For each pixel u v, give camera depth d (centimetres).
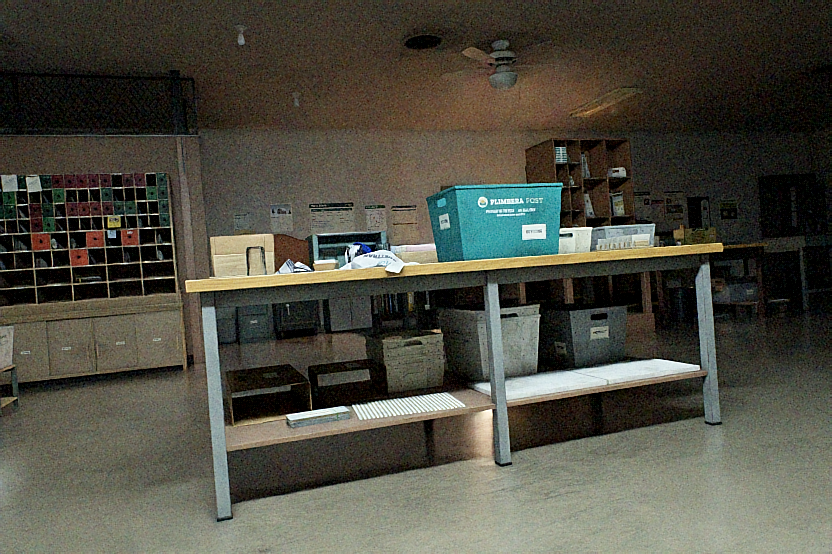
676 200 1122.2
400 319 946.2
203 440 306.6
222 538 185.2
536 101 845.8
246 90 703.1
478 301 865.8
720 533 163.9
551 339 310.7
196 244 628.2
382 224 939.4
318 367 273.7
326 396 271.6
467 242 233.7
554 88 789.2
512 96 811.6
